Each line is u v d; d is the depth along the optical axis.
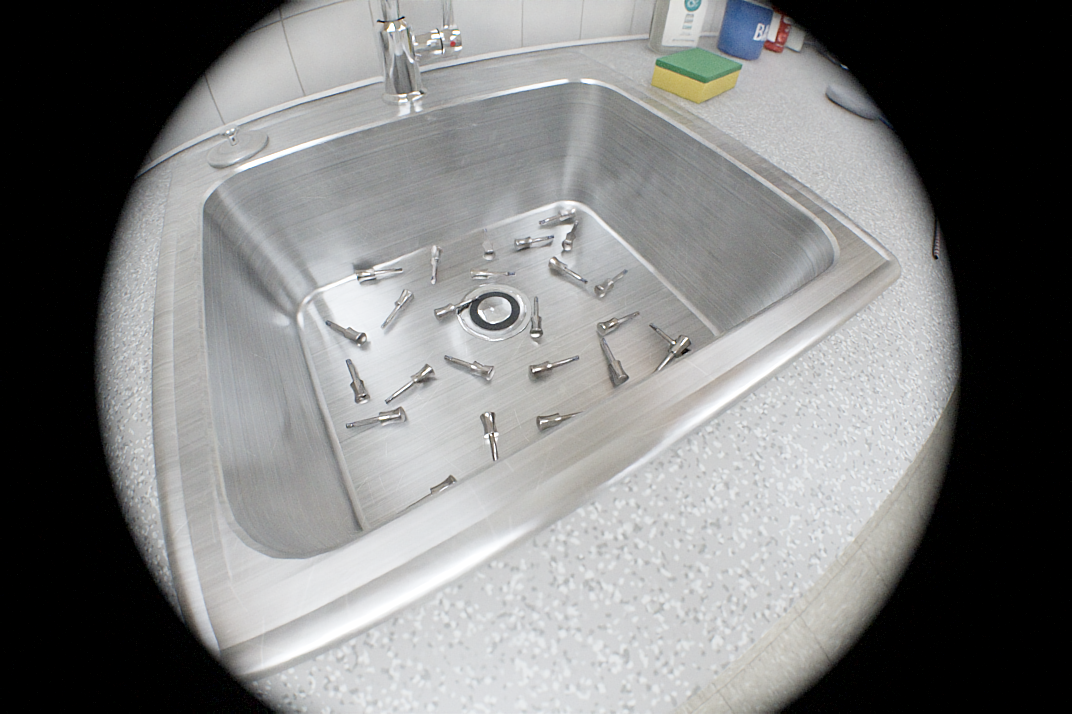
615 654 0.140
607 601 0.151
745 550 0.161
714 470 0.182
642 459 0.181
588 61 0.470
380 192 0.421
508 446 0.362
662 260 0.477
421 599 0.148
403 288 0.470
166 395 0.192
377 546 0.158
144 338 0.218
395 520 0.165
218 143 0.355
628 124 0.432
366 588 0.148
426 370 0.389
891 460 0.183
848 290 0.249
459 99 0.394
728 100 0.428
